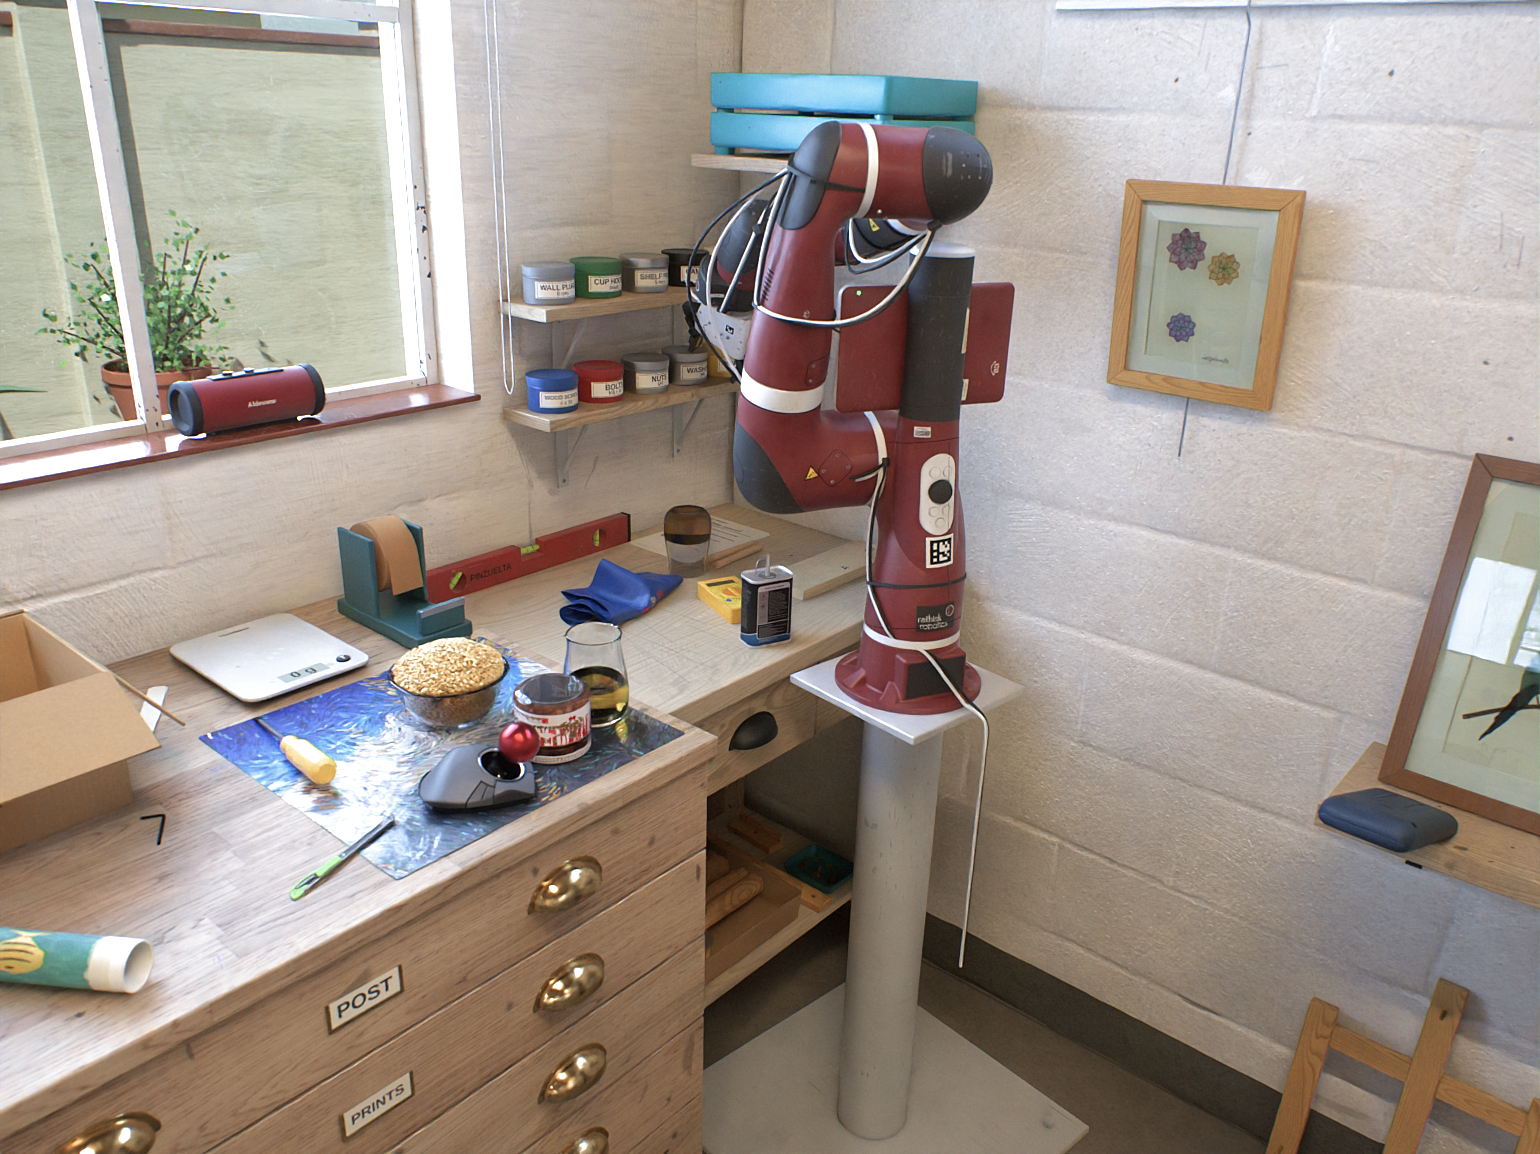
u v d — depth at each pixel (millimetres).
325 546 1760
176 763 1329
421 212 1844
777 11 2052
